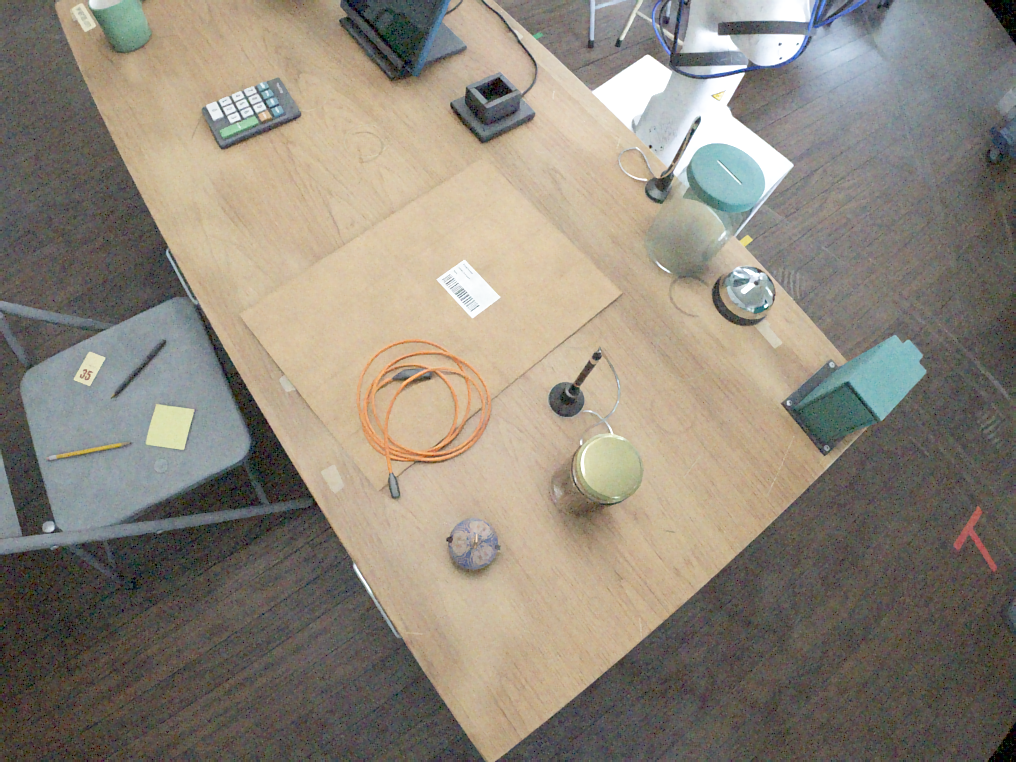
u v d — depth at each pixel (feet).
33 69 5.807
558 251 2.452
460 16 2.980
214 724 3.738
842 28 7.238
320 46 2.816
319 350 2.196
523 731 1.793
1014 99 6.701
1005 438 5.095
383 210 2.470
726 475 2.166
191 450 3.052
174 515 4.235
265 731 3.758
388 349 2.222
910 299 5.578
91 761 3.529
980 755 3.947
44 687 3.671
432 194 2.505
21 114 5.542
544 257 2.435
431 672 1.837
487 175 2.568
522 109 2.684
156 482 2.972
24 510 4.118
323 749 3.754
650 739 3.946
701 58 2.610
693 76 2.680
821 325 5.346
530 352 2.268
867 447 4.925
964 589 4.511
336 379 2.160
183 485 2.981
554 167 2.635
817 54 6.915
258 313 2.231
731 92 2.770
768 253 5.597
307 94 2.685
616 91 3.500
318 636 4.027
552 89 2.823
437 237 2.426
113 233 5.072
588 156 2.678
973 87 7.220
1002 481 4.922
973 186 6.357
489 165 2.590
